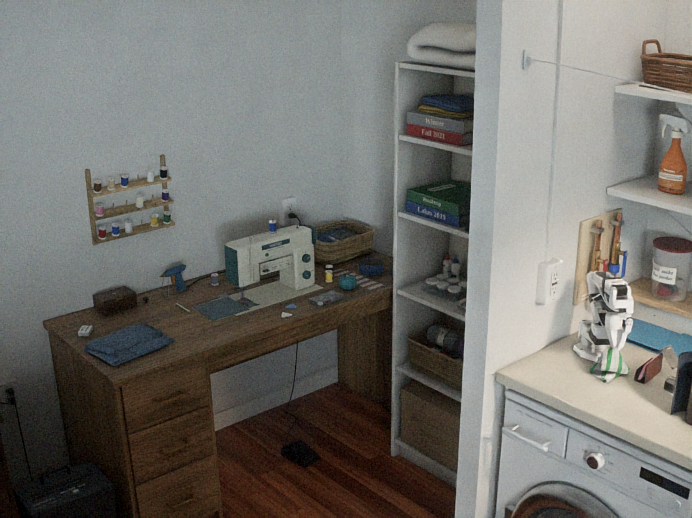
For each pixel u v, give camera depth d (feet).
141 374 8.651
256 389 12.460
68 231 9.813
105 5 9.363
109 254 10.265
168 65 10.124
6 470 7.990
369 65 11.484
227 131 10.957
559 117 7.111
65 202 9.691
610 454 6.708
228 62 10.684
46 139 9.328
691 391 6.439
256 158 11.382
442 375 10.499
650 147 8.377
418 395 10.851
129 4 9.558
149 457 9.033
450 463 10.652
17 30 8.754
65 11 9.062
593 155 7.689
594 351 7.553
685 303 8.185
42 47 9.000
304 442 11.834
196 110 10.561
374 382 12.771
